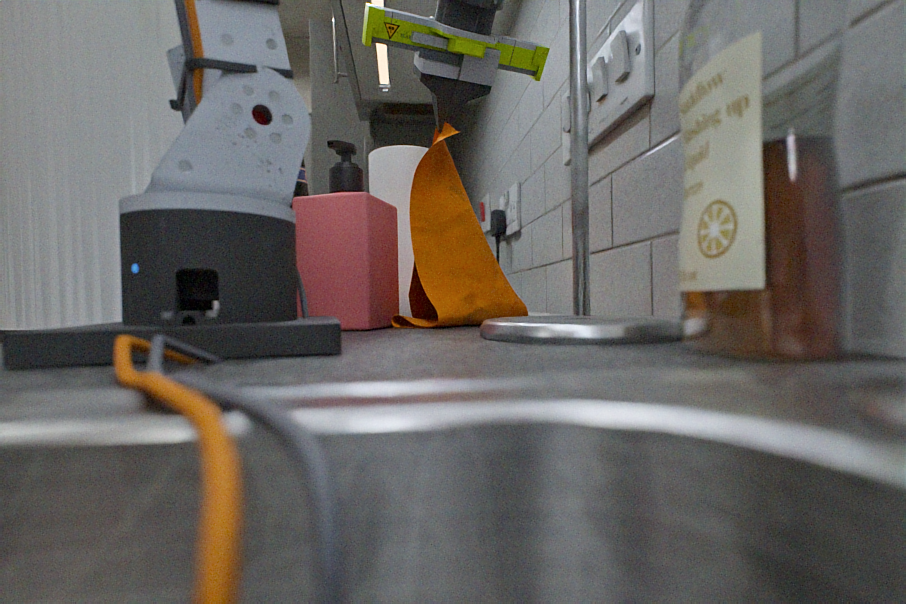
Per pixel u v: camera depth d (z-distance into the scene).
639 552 0.102
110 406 0.117
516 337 0.293
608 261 0.488
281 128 0.283
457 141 1.757
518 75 0.842
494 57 0.476
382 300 0.460
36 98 0.375
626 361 0.199
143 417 0.105
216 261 0.250
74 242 0.376
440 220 0.512
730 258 0.194
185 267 0.246
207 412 0.093
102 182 0.380
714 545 0.094
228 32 0.270
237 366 0.205
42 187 0.376
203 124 0.258
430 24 0.452
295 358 0.231
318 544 0.071
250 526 0.102
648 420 0.104
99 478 0.099
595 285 0.522
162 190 0.250
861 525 0.075
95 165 0.378
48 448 0.098
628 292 0.446
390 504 0.105
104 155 0.380
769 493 0.088
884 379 0.099
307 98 2.672
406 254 0.613
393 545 0.105
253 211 0.262
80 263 0.377
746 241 0.187
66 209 0.376
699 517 0.096
